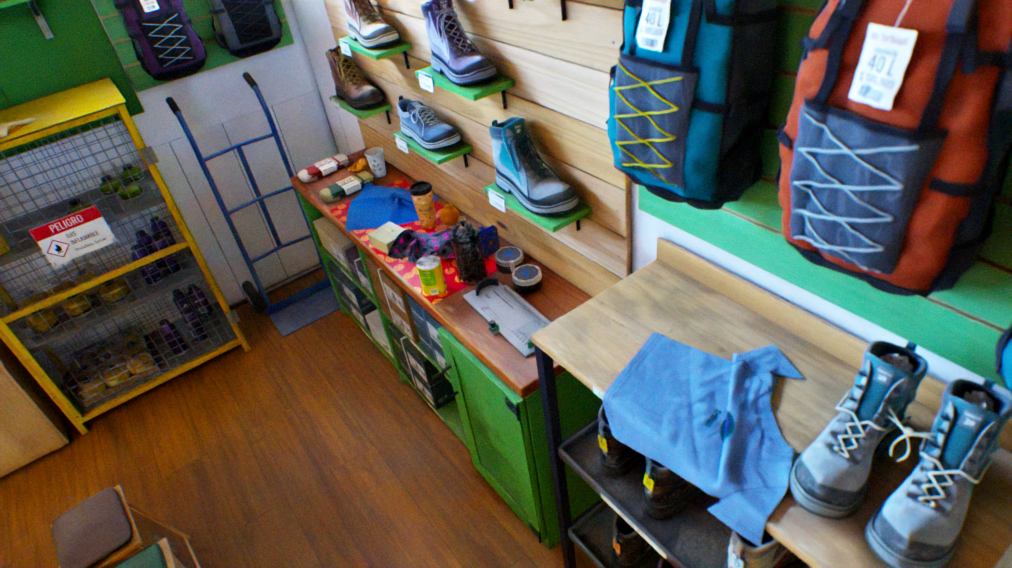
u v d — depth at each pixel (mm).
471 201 2218
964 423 849
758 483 999
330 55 2396
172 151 2865
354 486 2380
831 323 1196
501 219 2091
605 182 1540
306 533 2243
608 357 1266
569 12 1365
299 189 2671
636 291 1419
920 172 728
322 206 2495
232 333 3048
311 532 2244
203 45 2619
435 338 2090
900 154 727
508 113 1755
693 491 1396
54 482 2571
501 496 2176
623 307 1381
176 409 2827
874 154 749
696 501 1415
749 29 923
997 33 660
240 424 2706
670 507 1375
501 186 1753
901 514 865
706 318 1321
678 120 1001
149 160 2417
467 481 2336
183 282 2747
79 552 1798
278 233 3359
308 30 2864
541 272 1970
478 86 1646
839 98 795
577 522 1794
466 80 1632
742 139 1036
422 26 1929
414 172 2534
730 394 1134
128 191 2540
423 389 2540
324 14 2612
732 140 1009
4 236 2448
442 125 2015
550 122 1611
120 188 2551
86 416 2713
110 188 2606
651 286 1426
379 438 2551
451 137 1975
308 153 3262
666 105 1005
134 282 2787
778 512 959
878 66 729
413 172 2543
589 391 1791
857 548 899
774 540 1126
